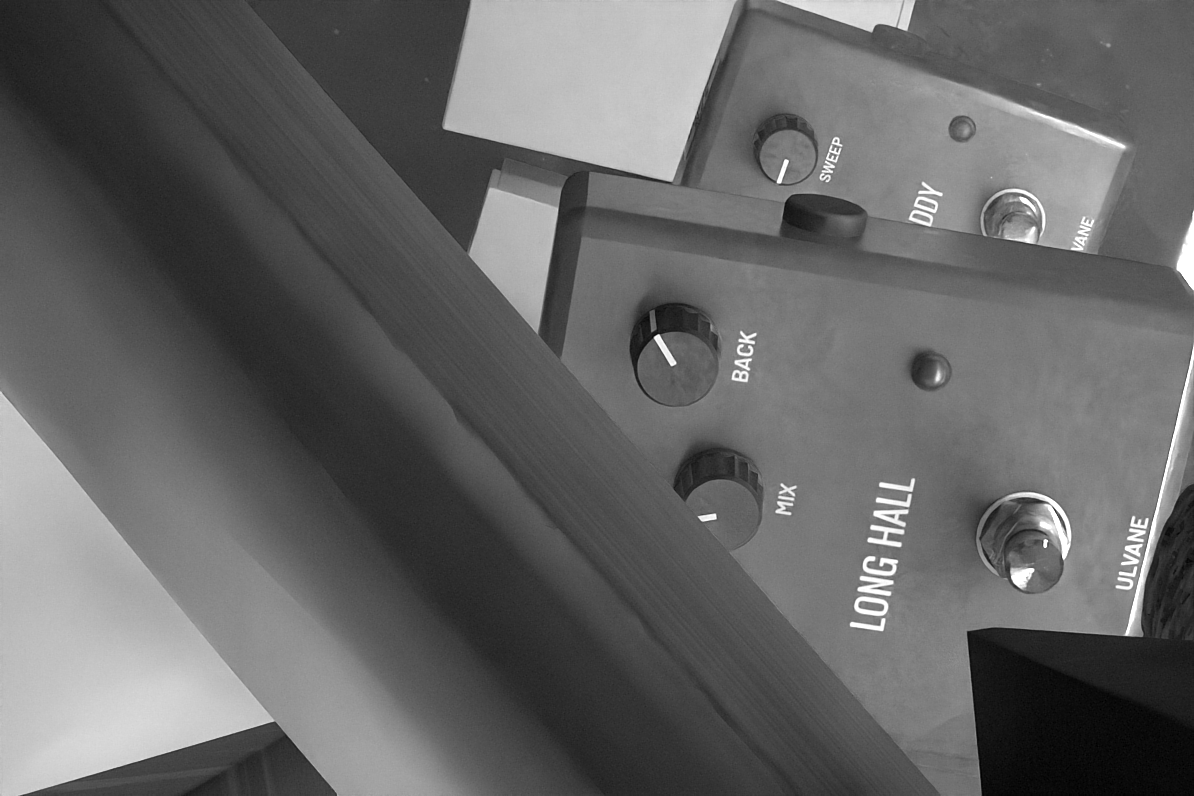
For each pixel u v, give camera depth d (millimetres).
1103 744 121
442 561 134
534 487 133
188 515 124
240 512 124
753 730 134
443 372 135
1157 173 1077
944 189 741
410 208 162
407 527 134
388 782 123
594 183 515
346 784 124
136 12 137
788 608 515
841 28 746
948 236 522
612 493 149
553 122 1006
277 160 140
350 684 123
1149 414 504
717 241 496
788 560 513
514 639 134
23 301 124
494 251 1019
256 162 135
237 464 126
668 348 487
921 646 517
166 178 134
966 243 519
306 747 125
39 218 127
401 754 123
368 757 123
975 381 502
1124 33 1061
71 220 130
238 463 126
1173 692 116
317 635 123
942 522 510
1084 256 525
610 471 153
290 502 127
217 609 124
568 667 133
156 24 139
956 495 509
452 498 133
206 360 132
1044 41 1062
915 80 733
